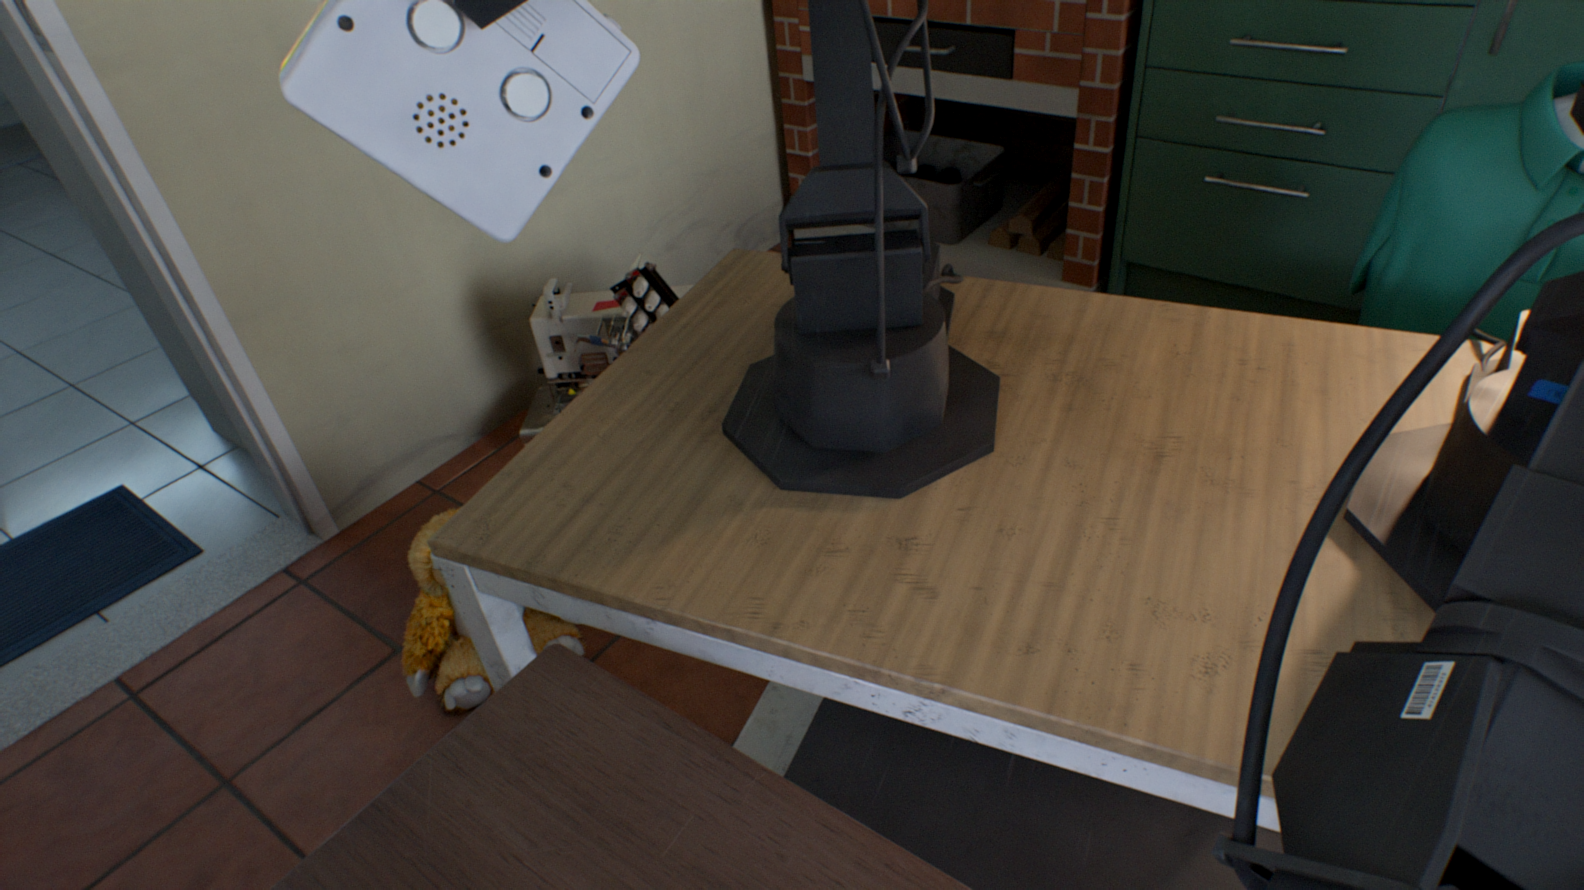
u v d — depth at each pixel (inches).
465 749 20.48
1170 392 28.27
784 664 22.29
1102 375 29.25
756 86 96.42
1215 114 74.33
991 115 107.77
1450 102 65.00
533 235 79.29
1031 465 26.05
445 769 20.11
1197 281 85.42
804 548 24.11
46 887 51.14
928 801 40.21
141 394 91.73
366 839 18.93
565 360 72.98
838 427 26.23
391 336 71.35
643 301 66.96
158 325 77.31
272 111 59.62
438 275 73.03
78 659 64.04
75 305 108.76
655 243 91.55
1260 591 21.78
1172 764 18.87
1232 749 18.58
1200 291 85.77
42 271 117.22
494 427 82.28
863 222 25.80
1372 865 7.51
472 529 25.68
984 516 24.55
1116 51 75.41
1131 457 25.99
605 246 86.34
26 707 61.04
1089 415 27.67
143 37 53.11
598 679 21.76
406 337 72.42
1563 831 7.40
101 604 68.14
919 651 21.17
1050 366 29.87
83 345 100.75
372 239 67.69
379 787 54.33
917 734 42.92
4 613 68.18
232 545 72.55
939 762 41.68
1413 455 24.62
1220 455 25.77
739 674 58.98
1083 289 89.02
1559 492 8.31
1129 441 26.56
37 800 55.57
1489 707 7.53
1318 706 9.51
